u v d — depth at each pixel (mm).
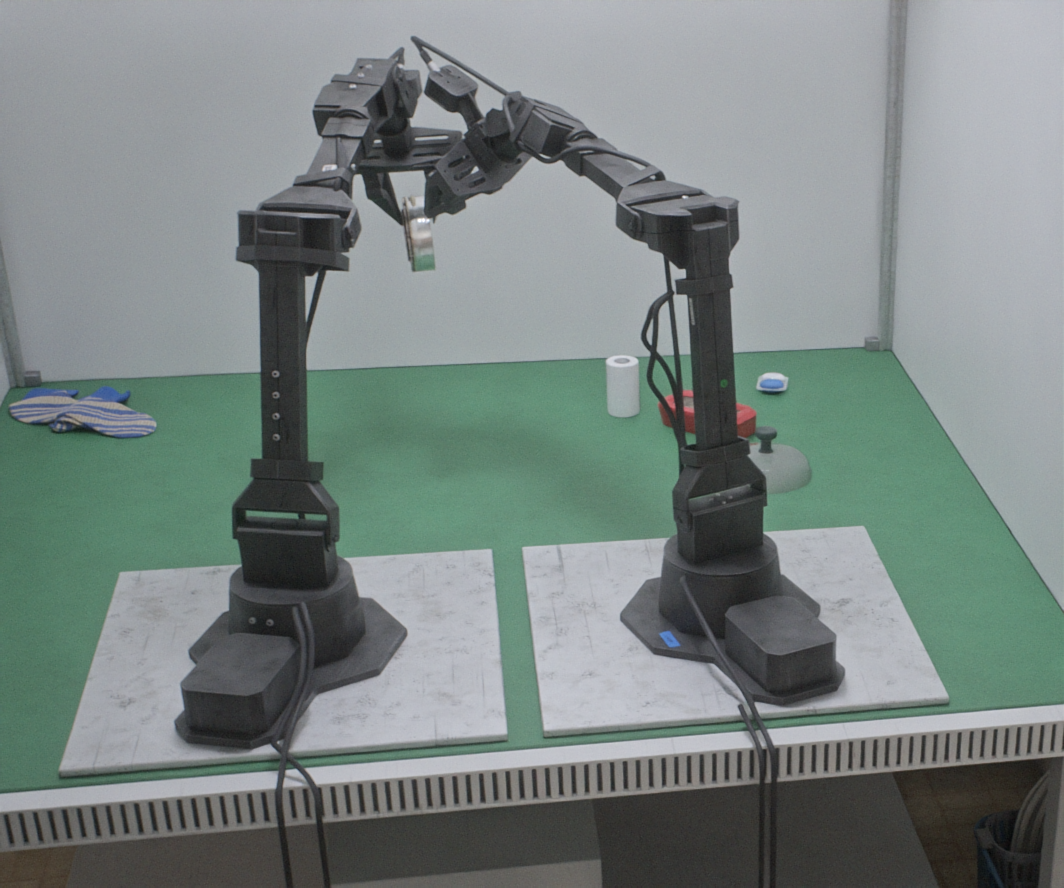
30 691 1835
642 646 1939
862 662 1924
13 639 1926
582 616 1993
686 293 1837
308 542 1838
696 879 2689
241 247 1801
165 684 1837
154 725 1769
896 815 2853
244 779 1714
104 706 1797
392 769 1737
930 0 2440
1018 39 2078
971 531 2239
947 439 2496
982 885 2785
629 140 2588
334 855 2312
